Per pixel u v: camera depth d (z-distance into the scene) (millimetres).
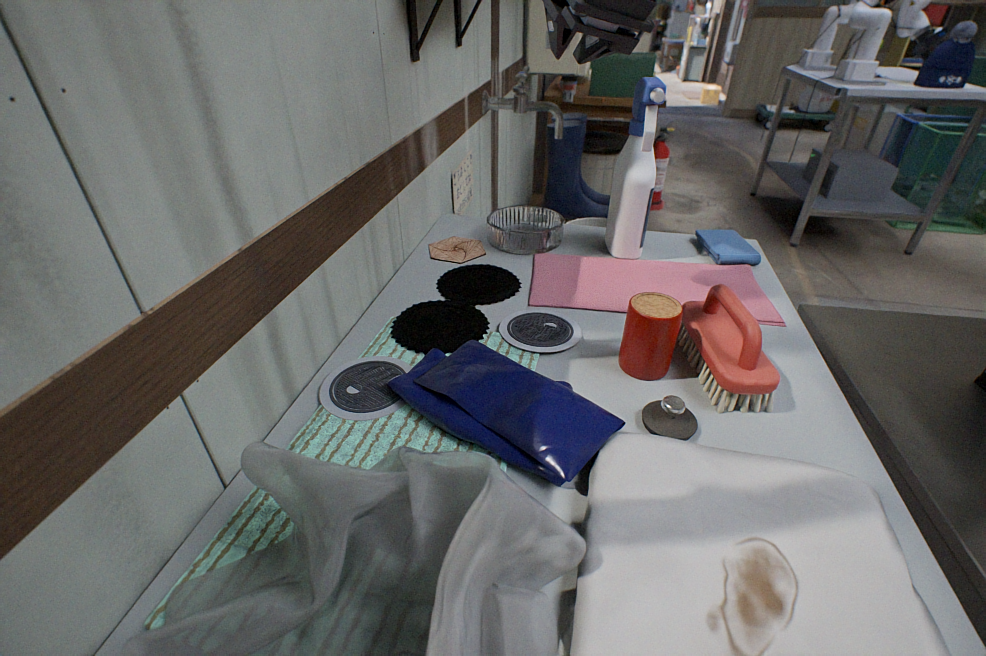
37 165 248
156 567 353
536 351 552
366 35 563
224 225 379
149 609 328
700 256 770
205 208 359
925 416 526
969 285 2318
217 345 384
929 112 2983
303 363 514
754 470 407
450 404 462
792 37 4903
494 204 1403
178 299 342
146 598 334
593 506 373
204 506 394
